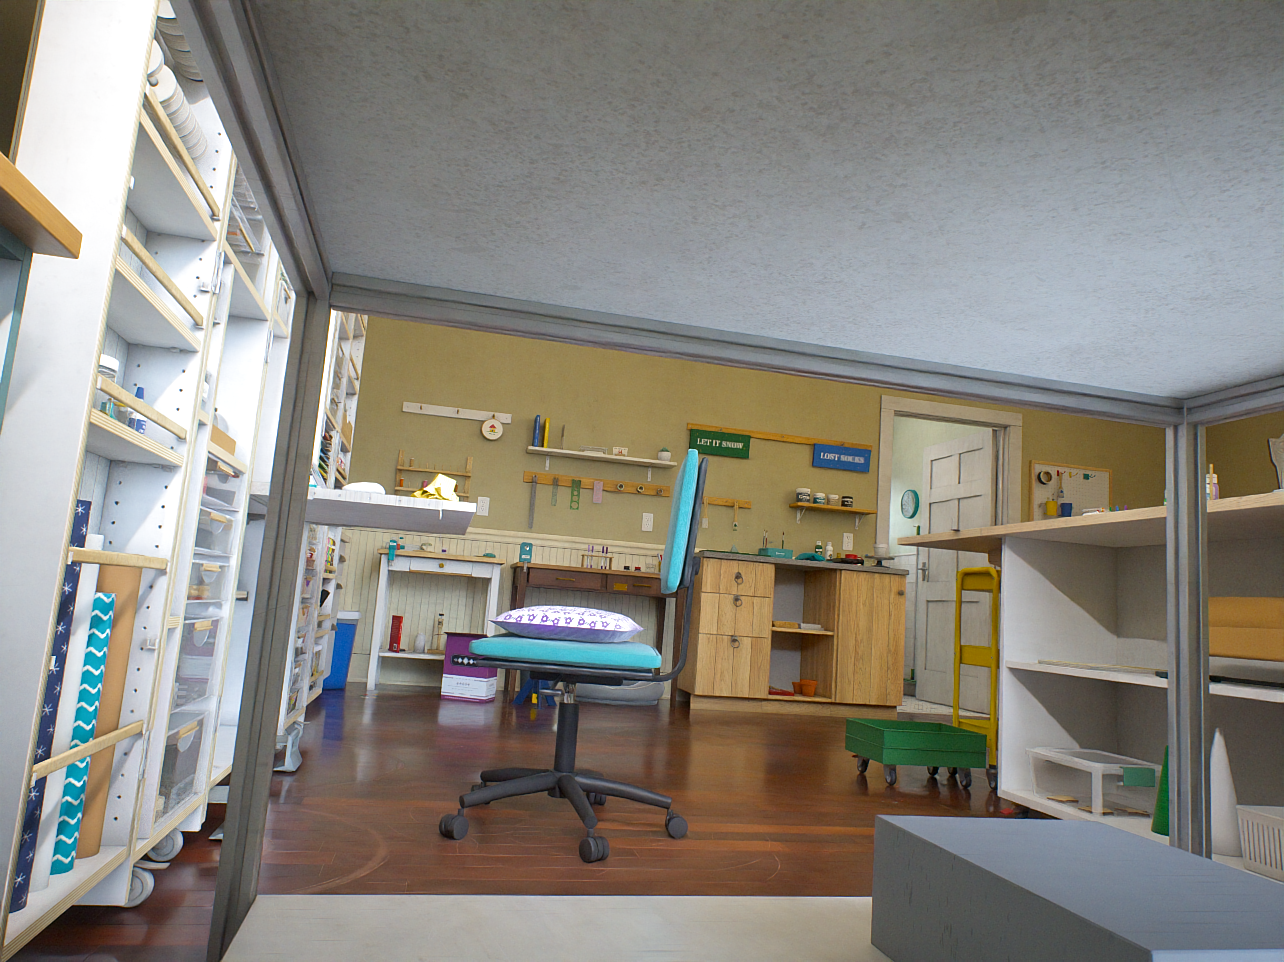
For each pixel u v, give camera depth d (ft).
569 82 1.909
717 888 5.884
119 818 4.445
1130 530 7.365
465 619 17.547
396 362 17.867
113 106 3.547
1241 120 1.861
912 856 2.765
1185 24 1.588
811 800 9.006
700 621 16.707
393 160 2.317
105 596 4.145
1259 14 1.549
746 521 19.041
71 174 3.482
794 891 5.947
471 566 16.371
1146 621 8.272
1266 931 2.066
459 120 2.097
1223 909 2.216
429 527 8.675
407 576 17.411
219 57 1.760
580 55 1.812
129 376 4.704
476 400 18.119
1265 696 5.708
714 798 8.741
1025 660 8.376
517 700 15.323
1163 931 2.008
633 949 2.746
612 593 17.584
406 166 2.344
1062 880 2.370
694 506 6.956
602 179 2.333
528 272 3.037
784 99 1.911
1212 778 6.354
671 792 8.871
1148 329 3.127
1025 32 1.641
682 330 3.447
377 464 17.547
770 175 2.244
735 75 1.839
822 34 1.690
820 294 3.033
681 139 2.105
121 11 3.598
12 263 2.993
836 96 1.886
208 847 5.925
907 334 3.377
